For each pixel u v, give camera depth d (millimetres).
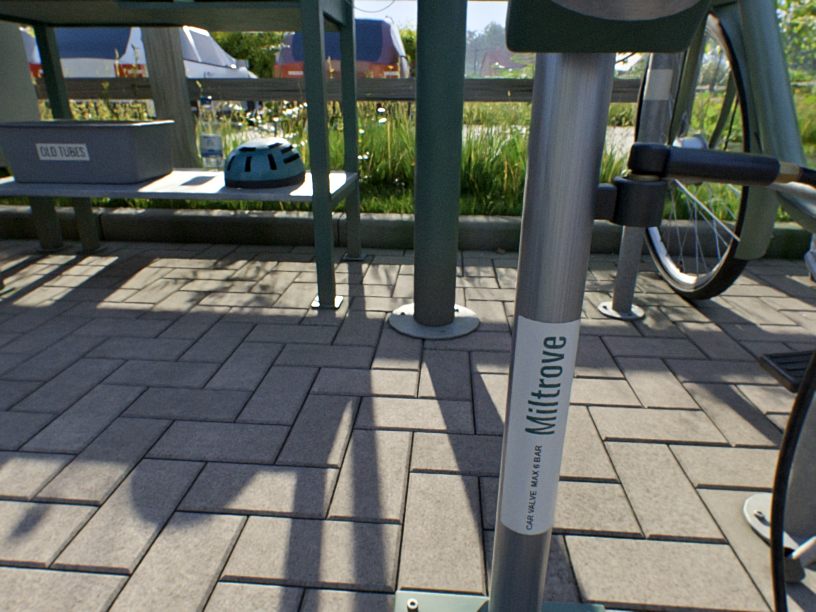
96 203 2057
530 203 312
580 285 323
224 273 1599
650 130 1149
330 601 559
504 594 417
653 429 855
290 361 1066
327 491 715
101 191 1294
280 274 1594
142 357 1079
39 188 1315
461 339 1170
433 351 1115
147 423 861
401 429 855
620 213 310
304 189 1328
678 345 1148
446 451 799
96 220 1929
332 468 768
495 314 1307
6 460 772
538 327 329
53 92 1616
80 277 1552
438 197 1110
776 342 1174
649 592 572
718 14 1061
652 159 298
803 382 388
